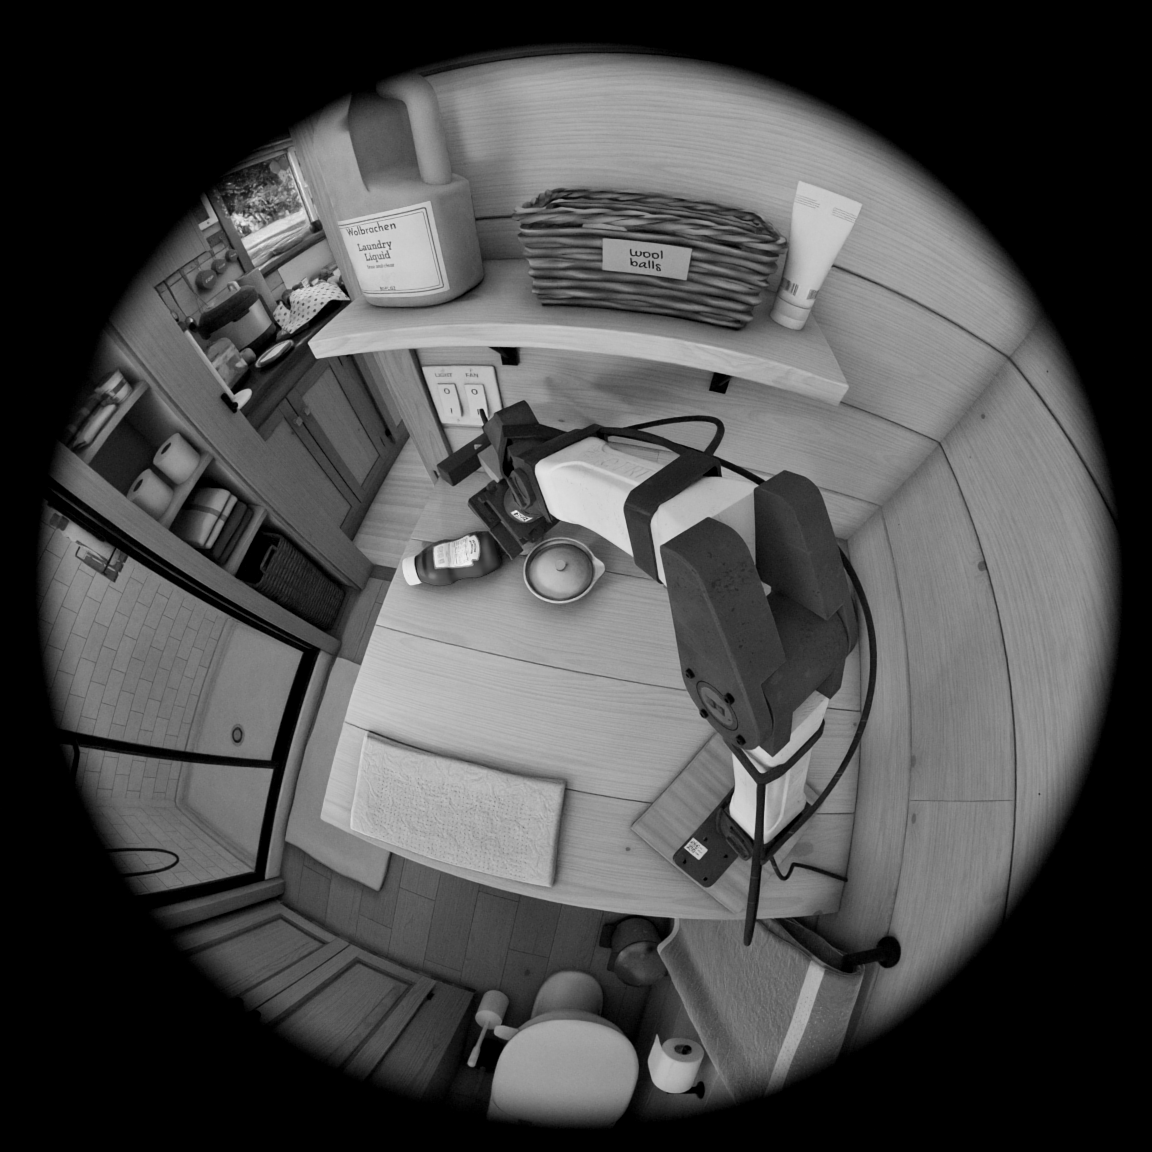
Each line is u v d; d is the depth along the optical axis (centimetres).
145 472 57.9
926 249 18.1
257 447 84.5
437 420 56.6
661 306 23.8
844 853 39.8
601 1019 61.5
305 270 128.0
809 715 19.4
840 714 49.1
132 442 64.3
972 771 24.7
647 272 20.8
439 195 18.0
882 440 41.0
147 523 54.4
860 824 40.4
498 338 25.5
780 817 26.7
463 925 101.0
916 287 22.0
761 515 17.8
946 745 29.9
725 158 18.5
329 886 102.9
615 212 17.0
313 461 128.6
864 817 40.2
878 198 16.4
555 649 54.5
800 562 16.9
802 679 16.8
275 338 105.5
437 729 49.4
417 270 22.9
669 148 18.8
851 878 37.0
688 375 42.3
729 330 24.3
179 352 49.1
